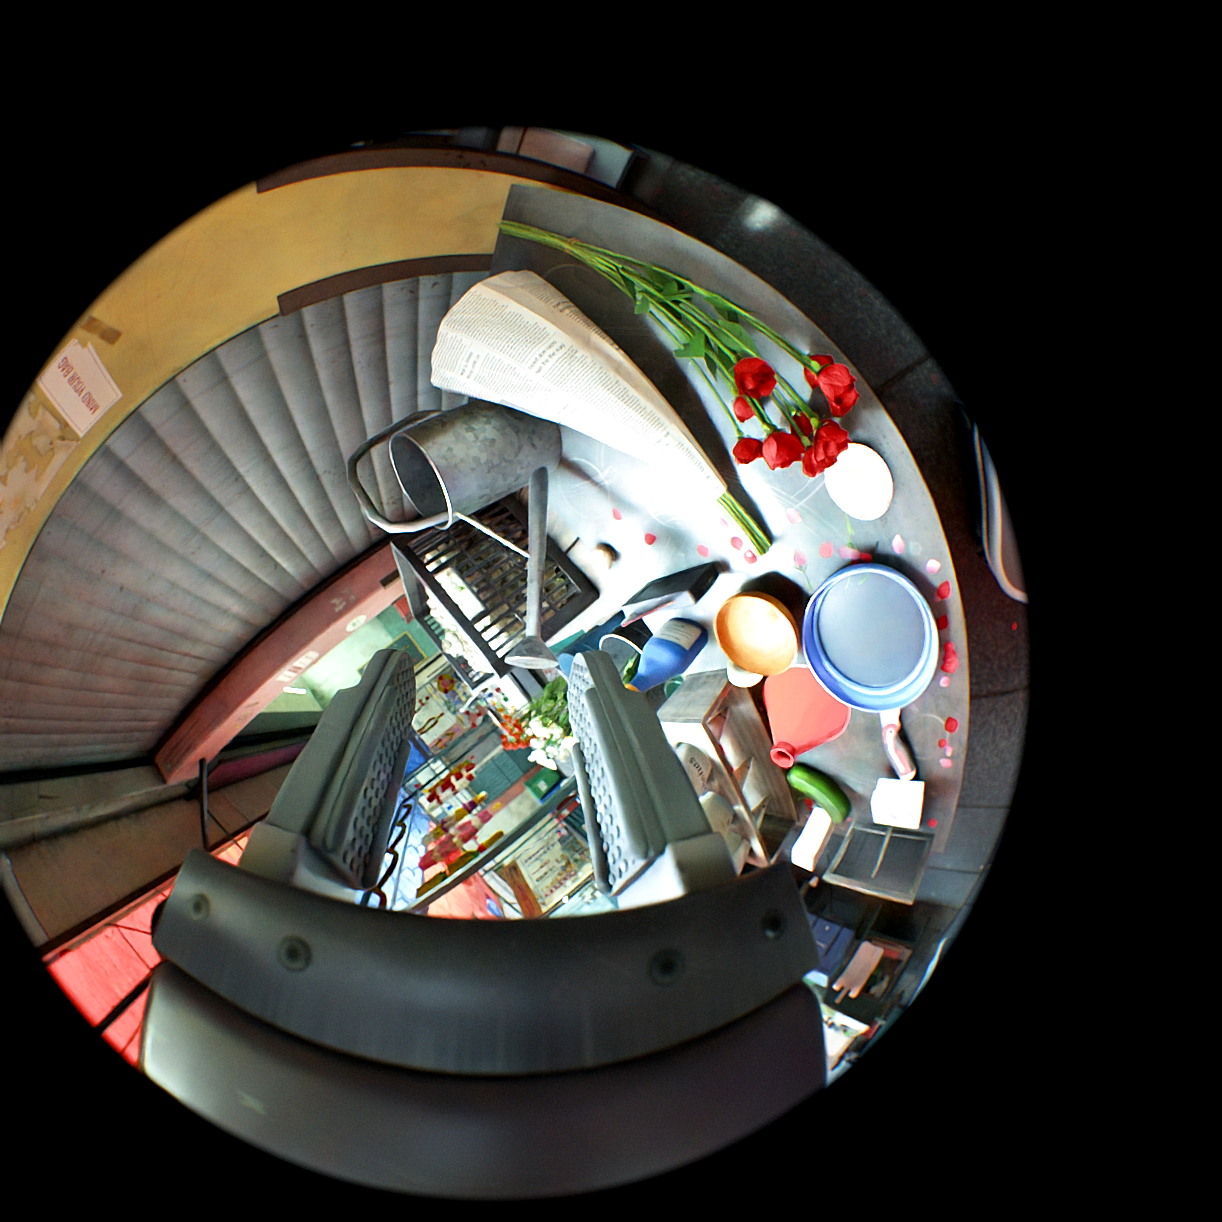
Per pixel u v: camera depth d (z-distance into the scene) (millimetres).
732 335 95
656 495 350
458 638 834
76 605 248
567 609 614
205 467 360
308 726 2621
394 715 90
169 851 711
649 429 226
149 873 531
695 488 258
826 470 137
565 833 4818
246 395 306
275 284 108
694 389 202
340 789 54
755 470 214
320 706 4705
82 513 169
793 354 75
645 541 422
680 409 234
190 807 1034
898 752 154
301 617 1046
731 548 305
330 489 699
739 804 378
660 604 379
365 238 103
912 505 72
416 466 458
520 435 367
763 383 89
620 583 537
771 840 417
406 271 180
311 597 1042
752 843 391
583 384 212
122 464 196
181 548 451
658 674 415
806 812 377
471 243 162
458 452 343
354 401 495
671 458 239
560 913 4840
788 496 199
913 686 124
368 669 90
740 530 259
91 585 268
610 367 194
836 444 80
